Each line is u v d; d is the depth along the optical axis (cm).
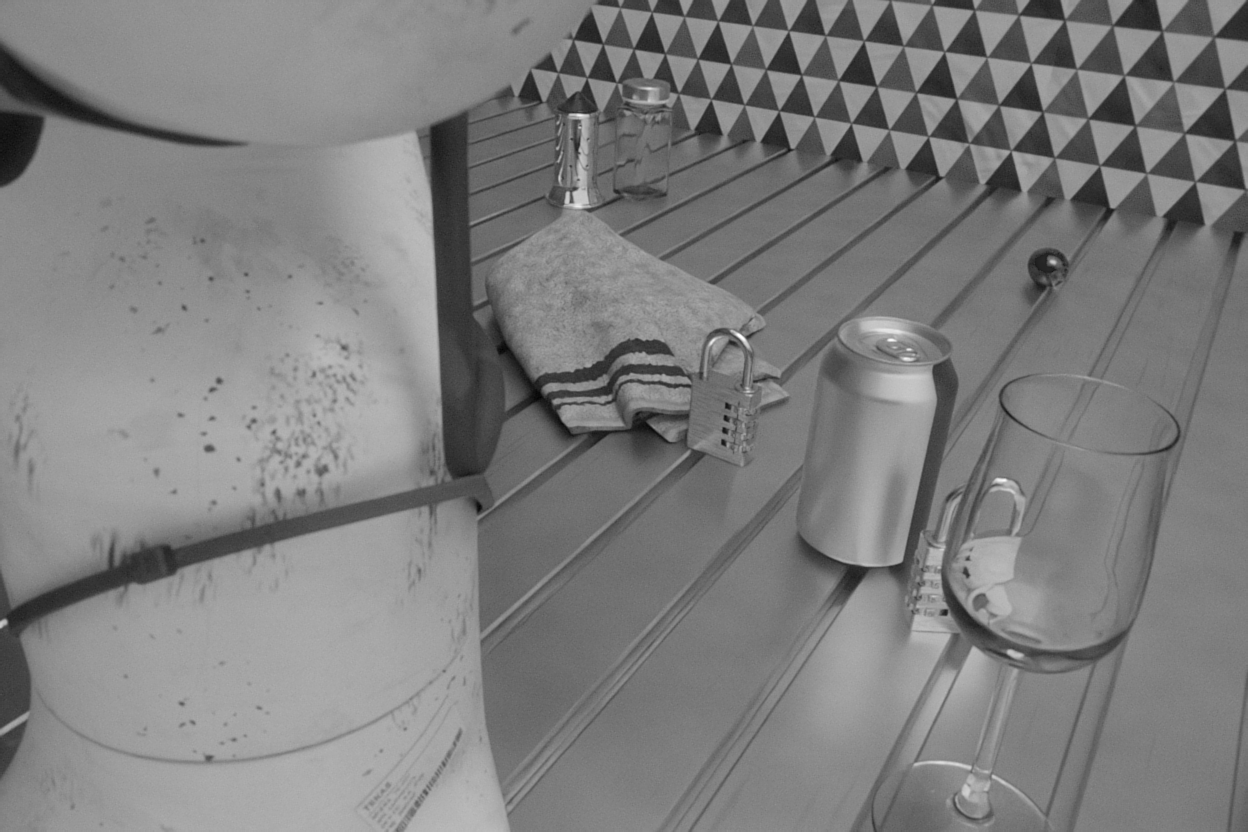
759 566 54.0
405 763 25.7
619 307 69.9
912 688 46.7
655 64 132.8
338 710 23.6
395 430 21.9
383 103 12.2
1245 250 101.7
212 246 21.5
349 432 21.1
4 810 26.1
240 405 20.1
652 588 52.0
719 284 87.9
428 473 23.0
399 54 11.6
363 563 22.3
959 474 62.9
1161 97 105.8
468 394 21.5
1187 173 107.2
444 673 26.1
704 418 62.7
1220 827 40.9
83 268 21.0
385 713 24.6
